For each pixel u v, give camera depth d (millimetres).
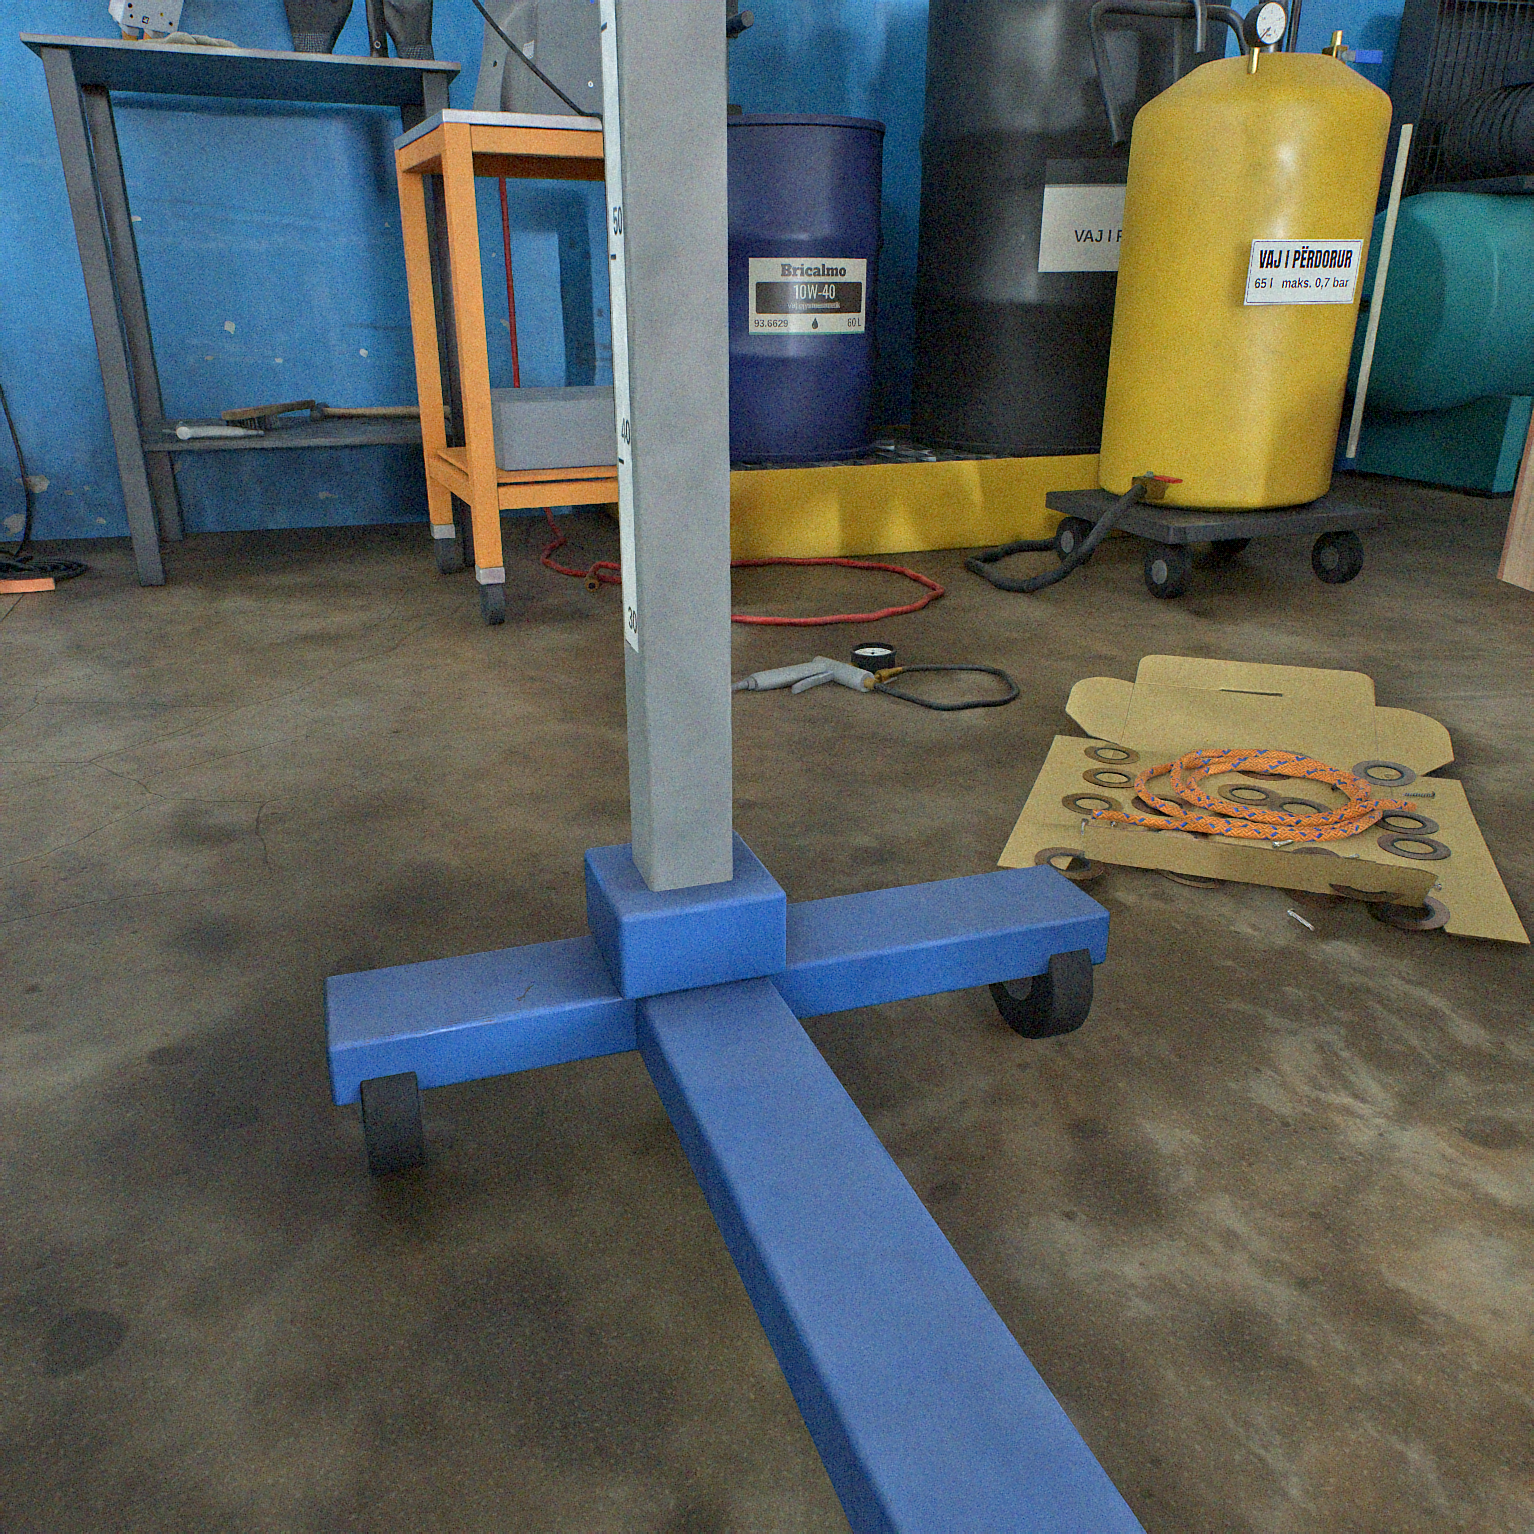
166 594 2131
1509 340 2925
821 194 2325
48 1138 781
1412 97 3079
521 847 1178
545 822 1233
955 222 2543
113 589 2164
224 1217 714
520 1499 550
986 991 939
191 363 2552
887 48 2784
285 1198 728
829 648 1826
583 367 2797
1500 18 3164
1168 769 1347
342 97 2375
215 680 1673
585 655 1790
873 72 2791
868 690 1629
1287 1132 785
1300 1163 758
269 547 2513
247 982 952
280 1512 545
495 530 1891
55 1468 567
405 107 2439
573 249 2711
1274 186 1903
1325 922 1043
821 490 2370
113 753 1413
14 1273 676
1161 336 2042
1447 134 3066
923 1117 797
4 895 1088
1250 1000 929
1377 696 1612
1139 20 2316
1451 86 3070
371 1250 689
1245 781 1330
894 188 2888
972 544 2510
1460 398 3064
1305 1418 590
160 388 2549
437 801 1283
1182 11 2220
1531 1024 902
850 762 1389
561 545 2544
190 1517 544
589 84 1820
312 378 2631
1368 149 1923
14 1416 592
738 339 2415
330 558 2416
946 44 2483
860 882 1110
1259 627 1936
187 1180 743
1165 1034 886
